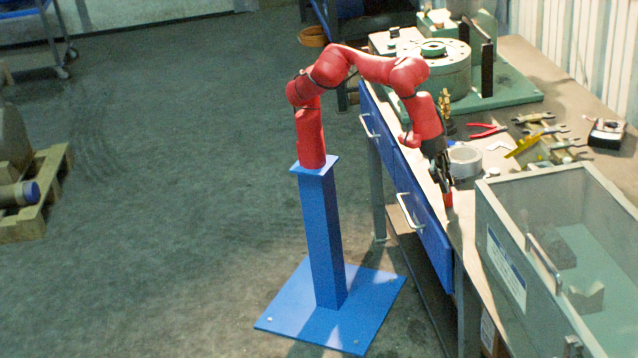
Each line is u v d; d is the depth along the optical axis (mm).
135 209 3707
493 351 2236
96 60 5728
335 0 4046
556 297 1288
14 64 5440
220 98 4808
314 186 2556
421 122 1782
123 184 3948
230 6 6311
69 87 5288
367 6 4564
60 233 3591
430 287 2653
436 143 1802
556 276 1276
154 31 6201
